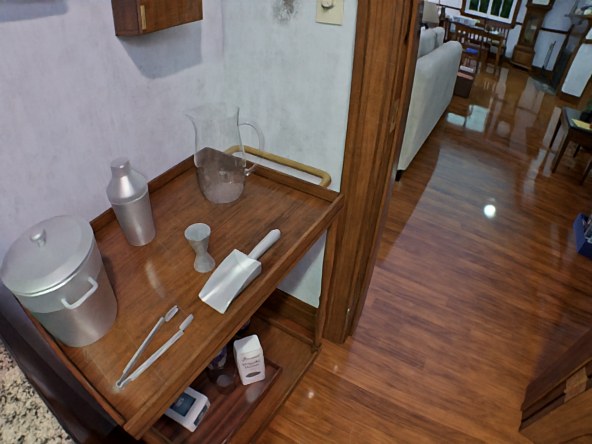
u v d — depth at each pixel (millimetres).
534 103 4304
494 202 2235
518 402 1156
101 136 716
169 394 465
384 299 1608
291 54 838
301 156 1012
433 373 1302
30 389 340
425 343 1417
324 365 1348
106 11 580
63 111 602
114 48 643
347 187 954
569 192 2409
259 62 902
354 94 788
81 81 610
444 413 1161
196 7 658
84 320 491
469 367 1310
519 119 3631
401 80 760
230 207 829
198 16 676
